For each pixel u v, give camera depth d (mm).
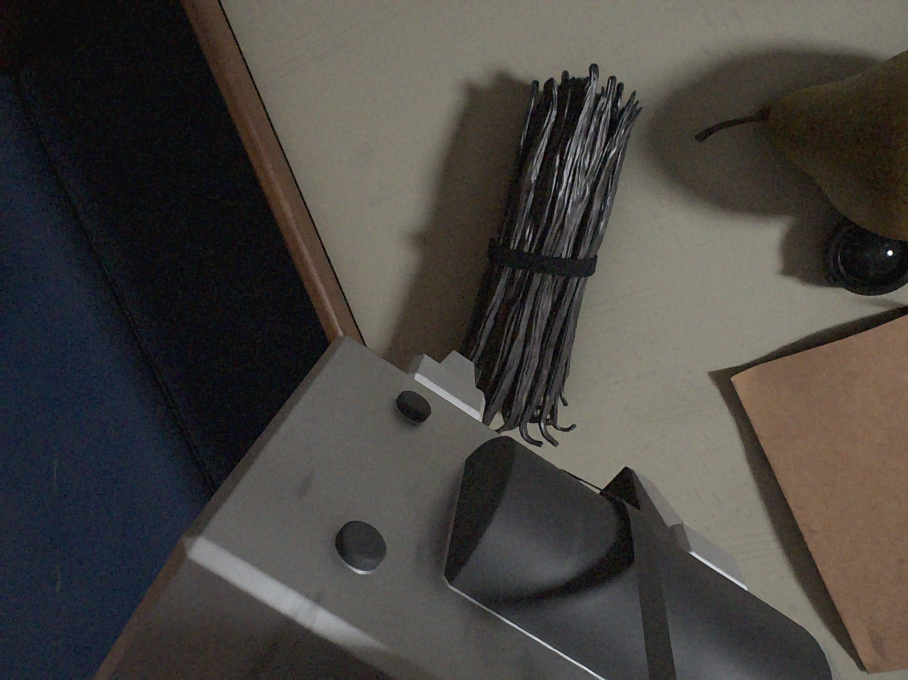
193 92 689
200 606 66
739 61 307
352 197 388
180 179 724
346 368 106
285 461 80
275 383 773
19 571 632
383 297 401
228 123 688
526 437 355
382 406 103
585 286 345
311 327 729
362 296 405
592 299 362
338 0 356
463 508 90
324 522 76
